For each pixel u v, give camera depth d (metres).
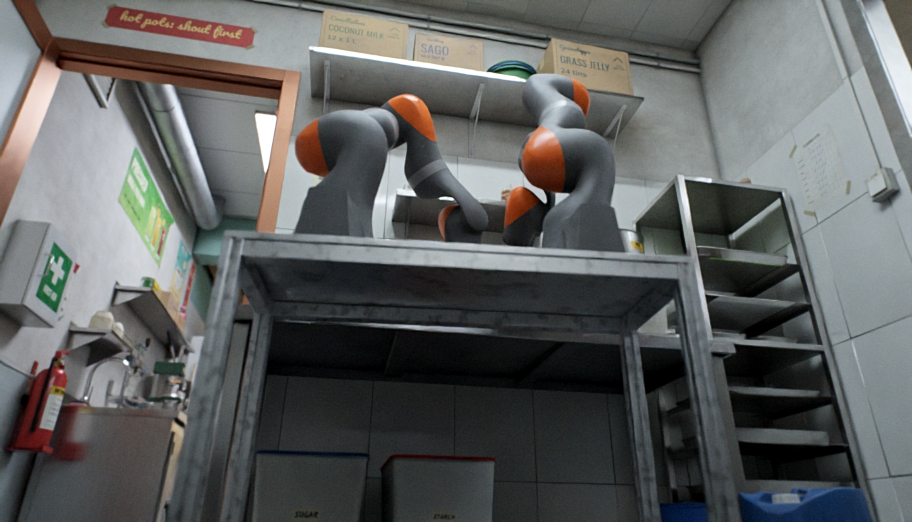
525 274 1.247
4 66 2.125
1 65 2.107
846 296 2.111
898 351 1.893
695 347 1.199
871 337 1.995
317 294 1.457
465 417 2.164
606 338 1.739
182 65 2.558
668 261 1.278
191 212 5.228
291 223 2.349
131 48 2.542
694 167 2.917
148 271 4.275
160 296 4.158
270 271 1.335
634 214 2.711
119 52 2.522
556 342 1.851
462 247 1.235
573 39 3.085
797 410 2.219
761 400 2.123
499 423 2.180
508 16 3.077
